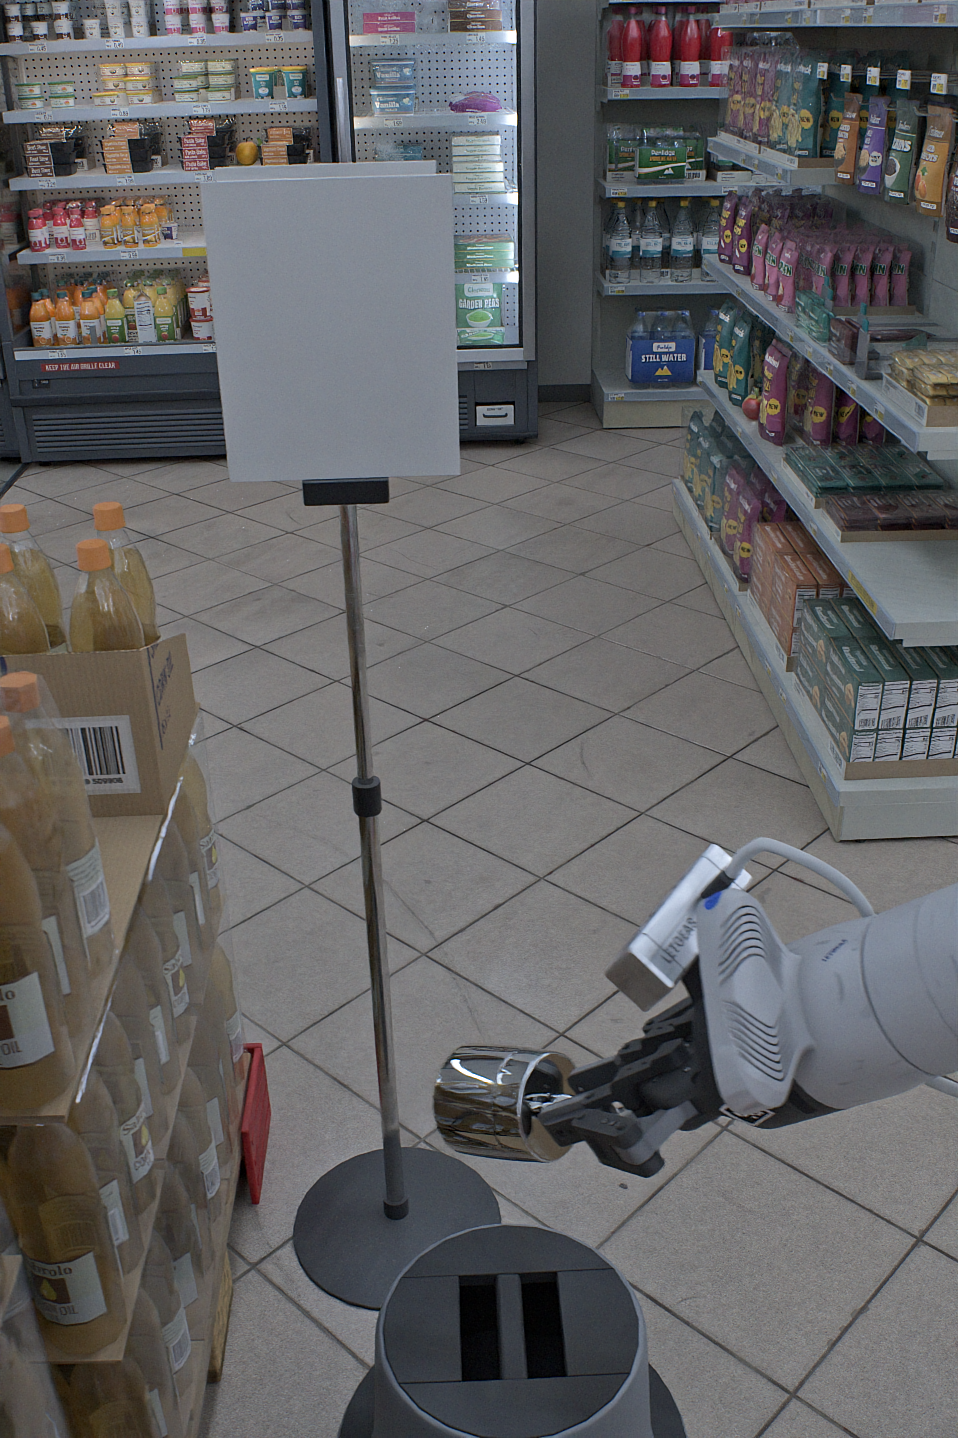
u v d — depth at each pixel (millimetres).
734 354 3923
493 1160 2033
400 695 3446
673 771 3072
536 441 5488
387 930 2557
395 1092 1797
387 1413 1273
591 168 5594
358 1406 1446
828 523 3032
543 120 5500
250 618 3913
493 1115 694
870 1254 1855
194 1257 1619
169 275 5412
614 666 3573
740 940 544
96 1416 1360
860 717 2700
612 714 3329
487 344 5178
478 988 2399
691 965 593
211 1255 1674
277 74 5107
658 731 3244
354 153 4832
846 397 3471
